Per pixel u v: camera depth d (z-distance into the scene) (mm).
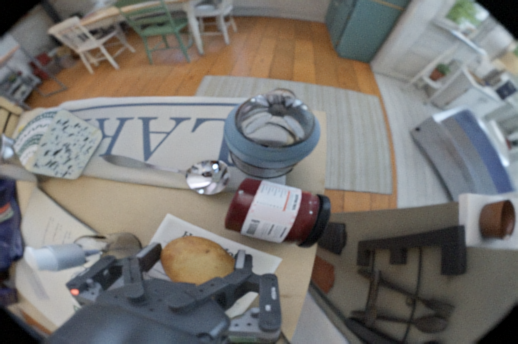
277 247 200
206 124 244
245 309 173
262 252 197
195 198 216
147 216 207
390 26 982
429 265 236
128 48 1660
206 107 250
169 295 90
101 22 894
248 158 135
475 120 984
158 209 210
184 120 246
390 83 1471
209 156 229
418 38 910
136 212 208
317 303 611
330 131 1253
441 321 127
